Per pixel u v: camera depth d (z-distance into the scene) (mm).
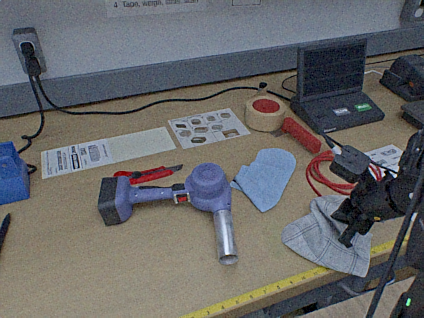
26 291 571
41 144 874
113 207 635
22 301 558
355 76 992
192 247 642
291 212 711
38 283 583
